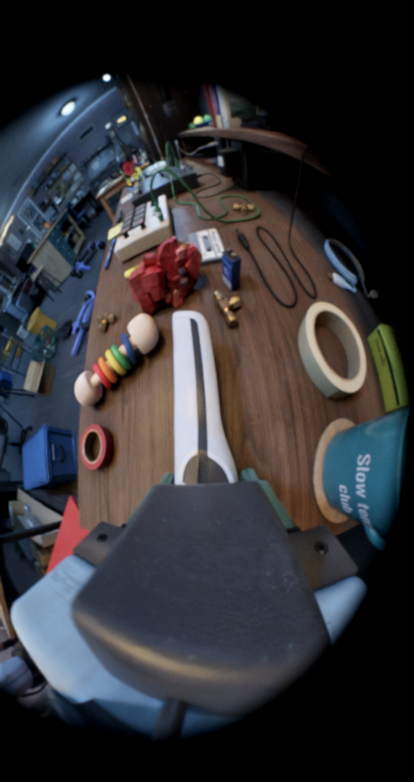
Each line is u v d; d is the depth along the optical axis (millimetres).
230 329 168
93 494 216
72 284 2211
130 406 215
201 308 193
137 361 224
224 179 231
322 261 98
